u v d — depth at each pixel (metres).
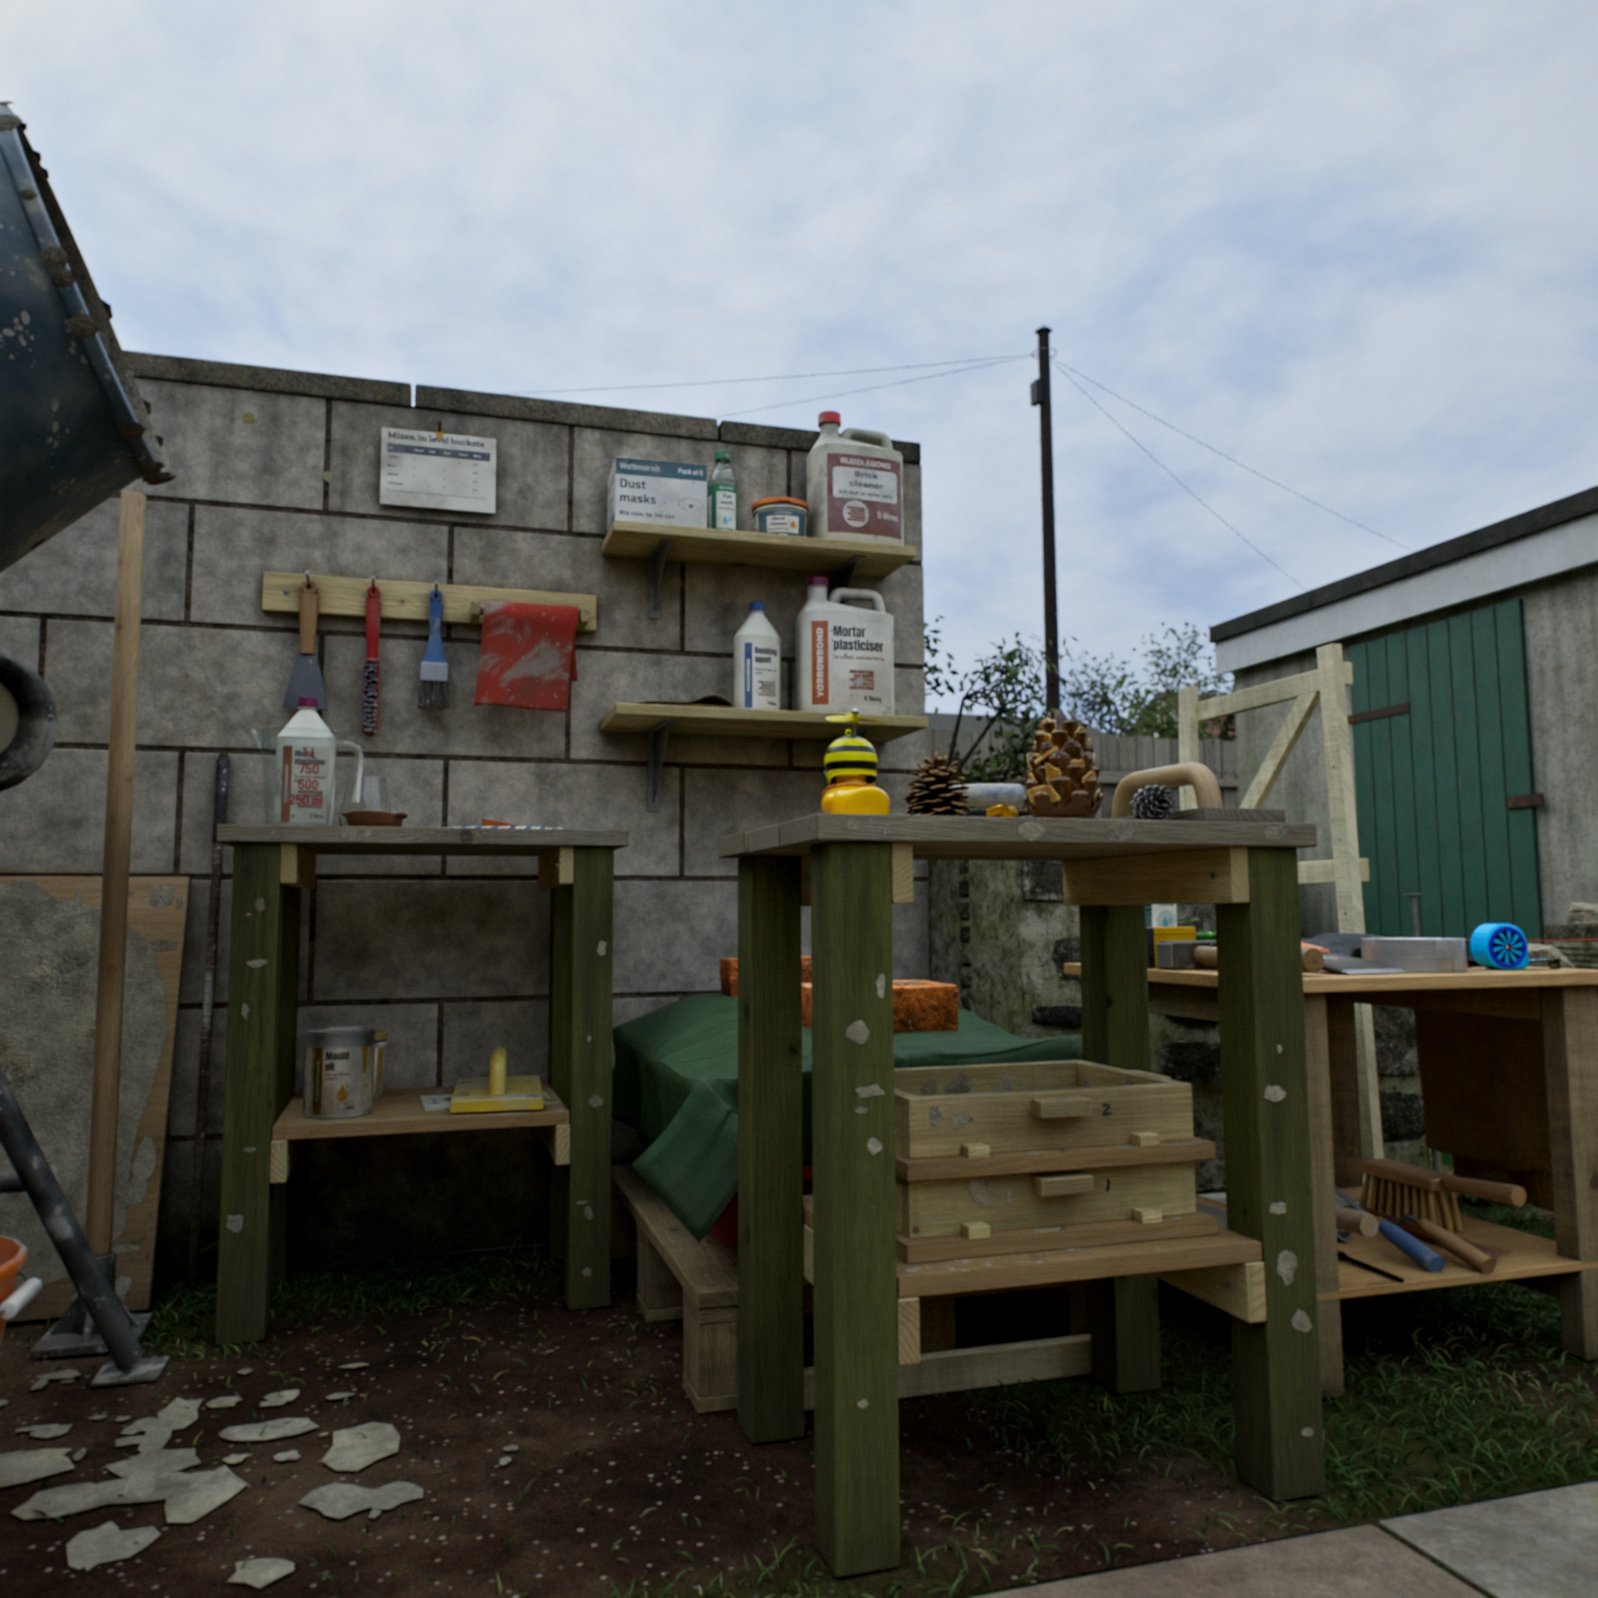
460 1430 1.443
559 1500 1.271
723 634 2.465
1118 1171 1.302
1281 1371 1.267
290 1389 1.572
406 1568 1.136
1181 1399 1.488
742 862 1.492
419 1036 2.227
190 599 2.184
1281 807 5.287
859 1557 1.120
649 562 2.430
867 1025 1.169
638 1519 1.231
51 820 2.085
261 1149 1.766
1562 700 3.994
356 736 2.242
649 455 2.455
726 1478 1.320
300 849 1.873
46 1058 1.958
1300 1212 1.291
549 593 2.347
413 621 2.291
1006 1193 1.261
